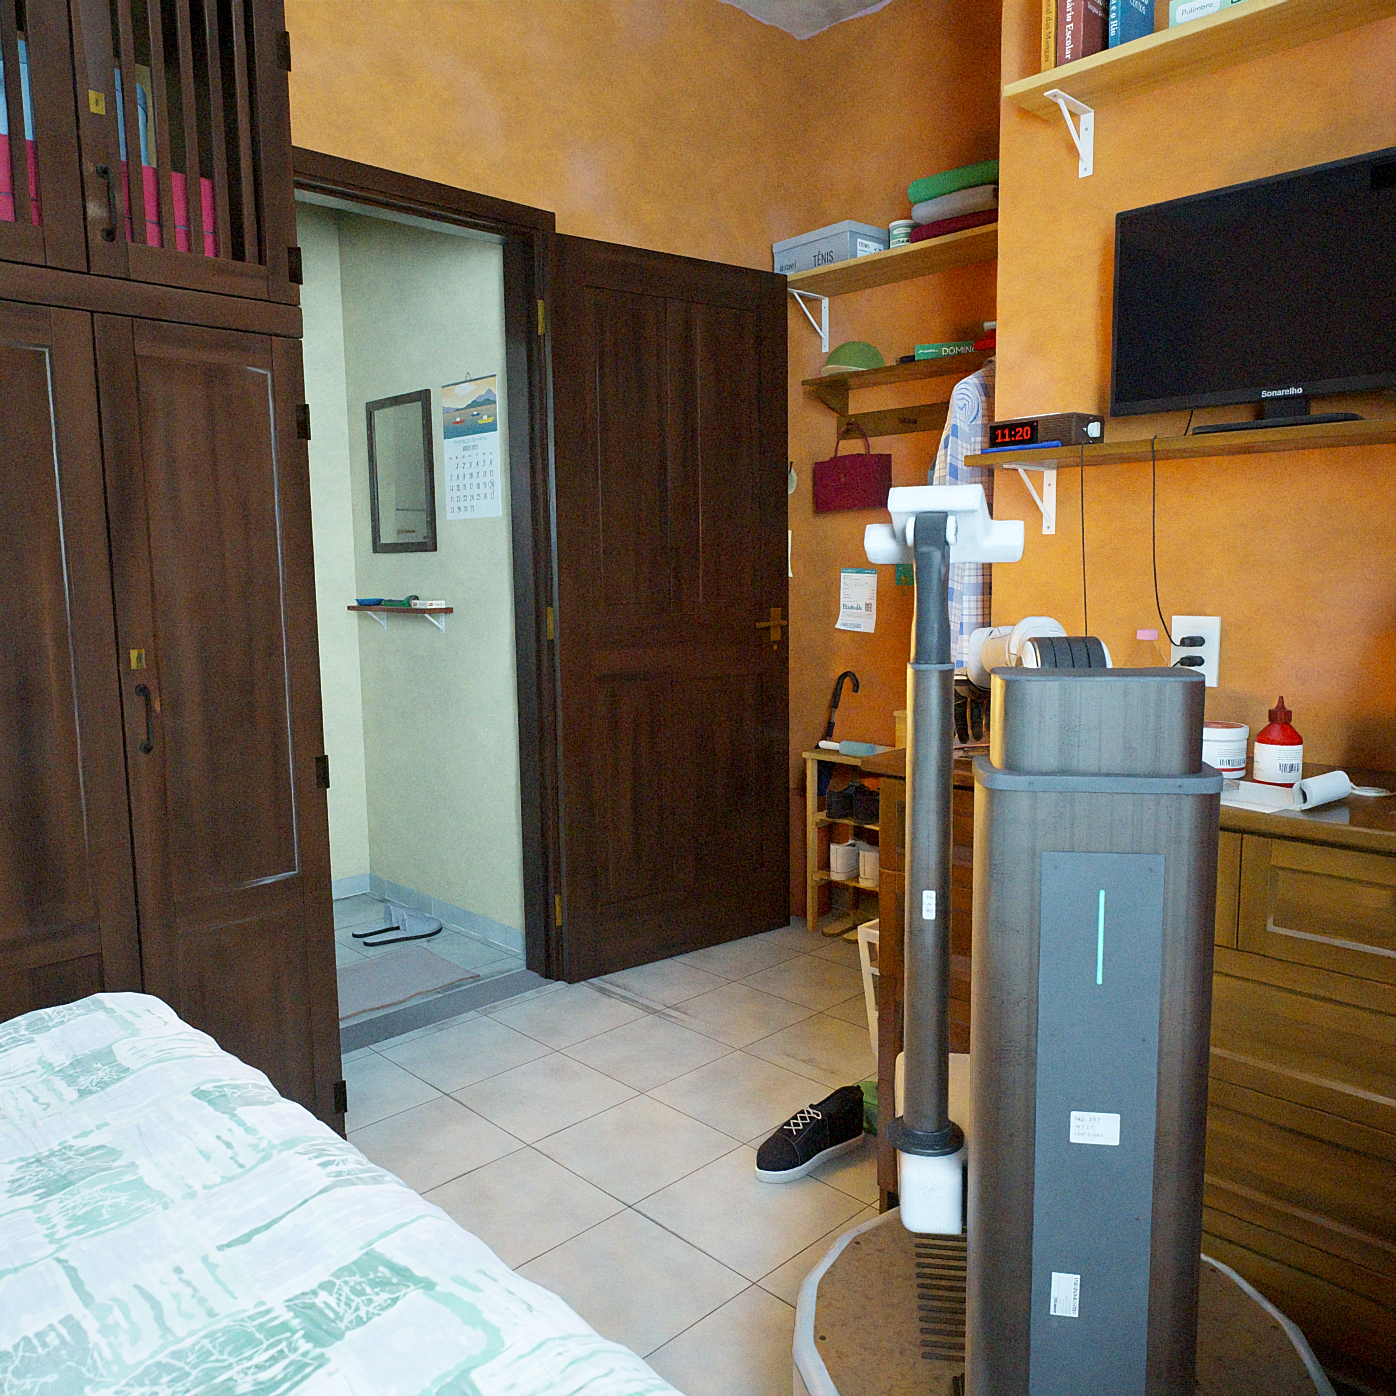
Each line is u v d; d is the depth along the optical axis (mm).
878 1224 1611
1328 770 1732
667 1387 715
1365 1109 1412
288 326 1975
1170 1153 1099
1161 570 1966
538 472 3094
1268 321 1707
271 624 1998
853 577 3738
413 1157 2307
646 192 3272
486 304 3330
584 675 3155
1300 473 1792
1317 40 1718
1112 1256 1118
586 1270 1931
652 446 3228
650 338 3192
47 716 1756
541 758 3208
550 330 2999
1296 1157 1479
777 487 3512
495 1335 747
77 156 1724
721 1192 2163
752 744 3551
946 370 3320
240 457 1935
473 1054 2788
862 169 3564
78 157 1727
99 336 1765
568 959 3209
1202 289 1771
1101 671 1113
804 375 3809
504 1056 2774
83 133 1728
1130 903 1074
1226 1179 1555
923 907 1255
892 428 3553
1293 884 1452
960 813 1808
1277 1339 1363
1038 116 2049
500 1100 2547
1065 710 1079
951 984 1845
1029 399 2114
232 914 1985
